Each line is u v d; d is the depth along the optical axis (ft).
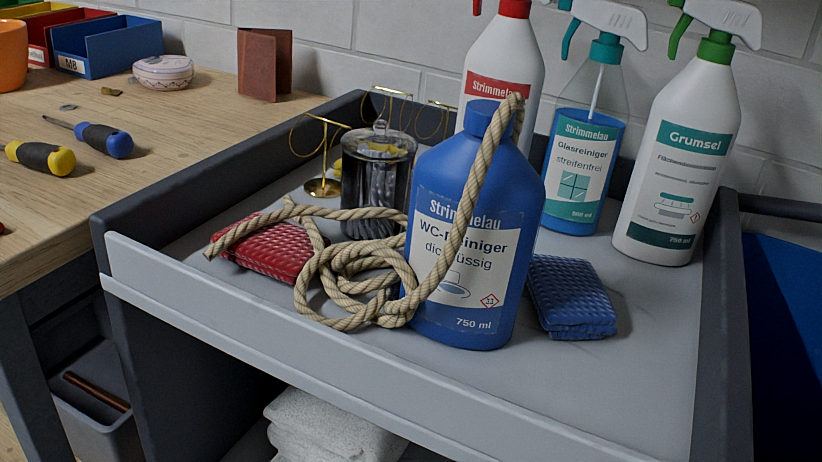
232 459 2.588
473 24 2.649
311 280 1.786
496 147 1.254
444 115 2.702
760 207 2.190
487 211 1.355
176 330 2.037
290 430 2.335
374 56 2.955
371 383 1.341
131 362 1.872
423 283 1.422
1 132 2.363
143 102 2.803
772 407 2.464
